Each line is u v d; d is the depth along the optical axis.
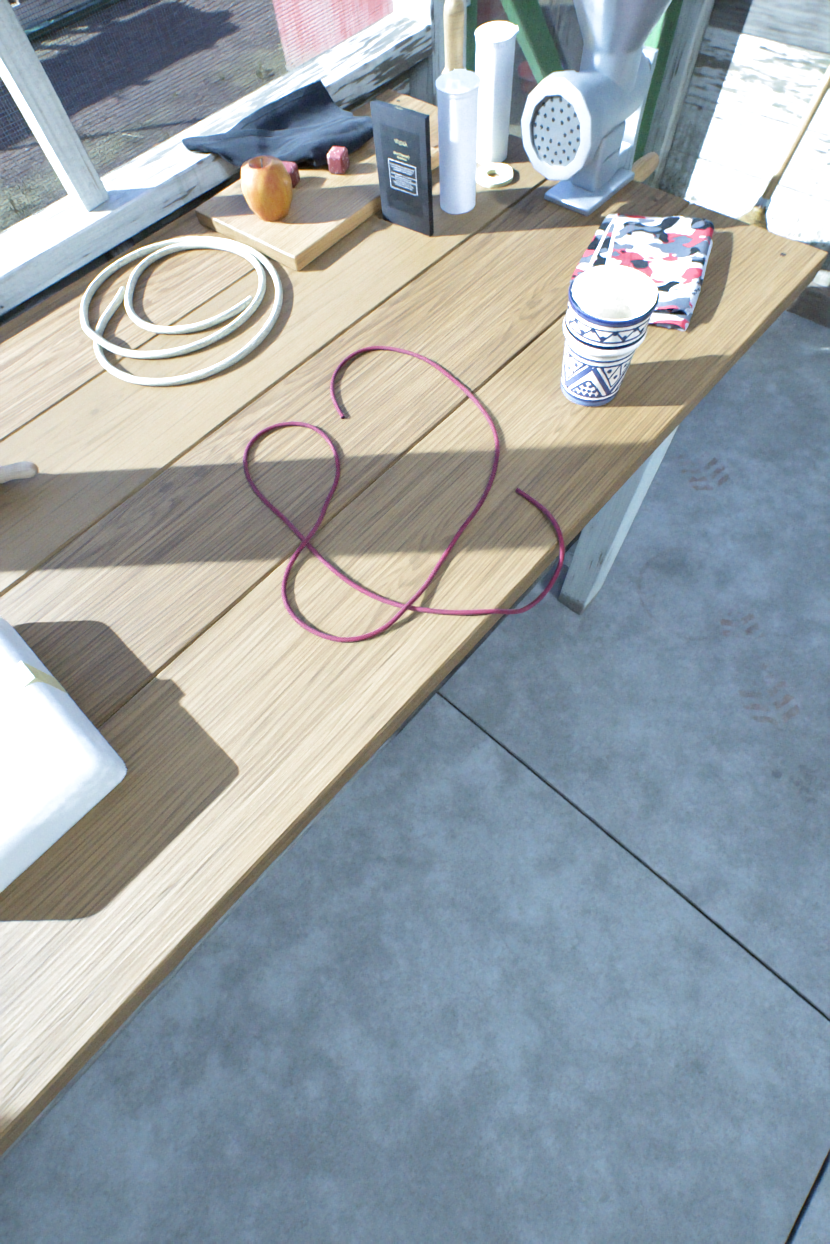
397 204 0.752
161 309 0.734
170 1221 0.996
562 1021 1.078
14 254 0.743
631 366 0.635
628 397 0.615
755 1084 1.021
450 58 0.763
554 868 1.193
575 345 0.548
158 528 0.580
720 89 1.617
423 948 1.146
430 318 0.691
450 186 0.751
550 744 1.305
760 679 1.337
